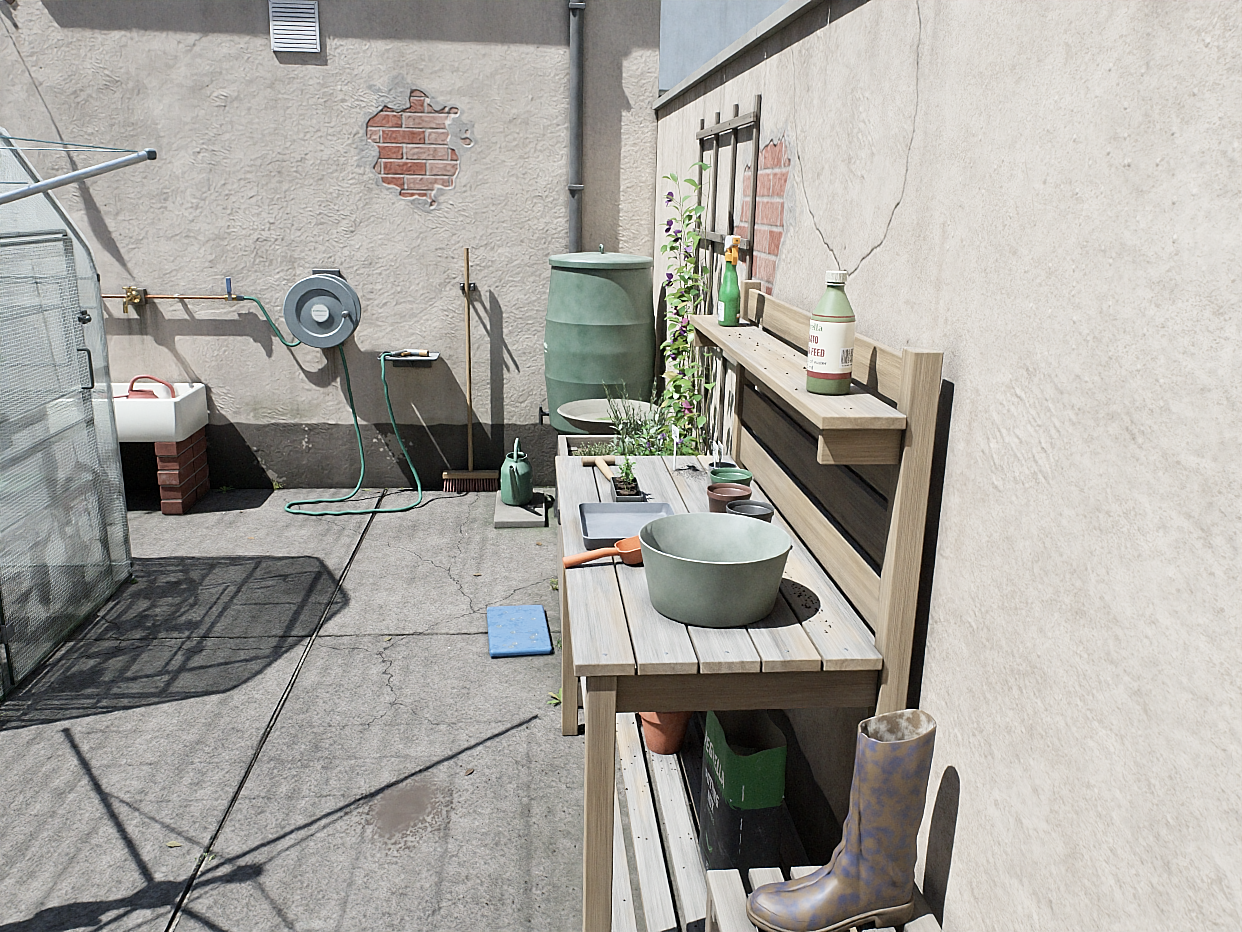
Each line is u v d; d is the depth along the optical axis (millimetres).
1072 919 1196
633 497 2313
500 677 3354
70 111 4830
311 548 4519
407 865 2412
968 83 1473
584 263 4567
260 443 5339
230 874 2366
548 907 2280
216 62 4831
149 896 2285
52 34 4736
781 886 1541
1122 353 1091
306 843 2486
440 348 5292
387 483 5460
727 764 1822
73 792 2670
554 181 5118
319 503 5170
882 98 1833
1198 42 965
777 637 1684
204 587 4053
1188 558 982
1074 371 1187
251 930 2188
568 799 2687
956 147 1515
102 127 4862
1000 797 1379
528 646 3518
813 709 2297
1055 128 1229
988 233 1410
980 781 1440
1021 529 1317
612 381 4690
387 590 4065
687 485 2560
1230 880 924
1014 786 1339
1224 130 929
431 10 4855
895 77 1768
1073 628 1191
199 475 5169
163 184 4955
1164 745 1020
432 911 2259
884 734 1518
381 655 3493
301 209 5044
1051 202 1239
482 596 4024
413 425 5388
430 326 5256
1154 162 1034
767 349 2150
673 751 2434
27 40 4733
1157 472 1030
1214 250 943
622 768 2373
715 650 1630
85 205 4948
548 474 5528
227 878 2352
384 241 5122
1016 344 1329
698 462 2784
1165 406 1017
